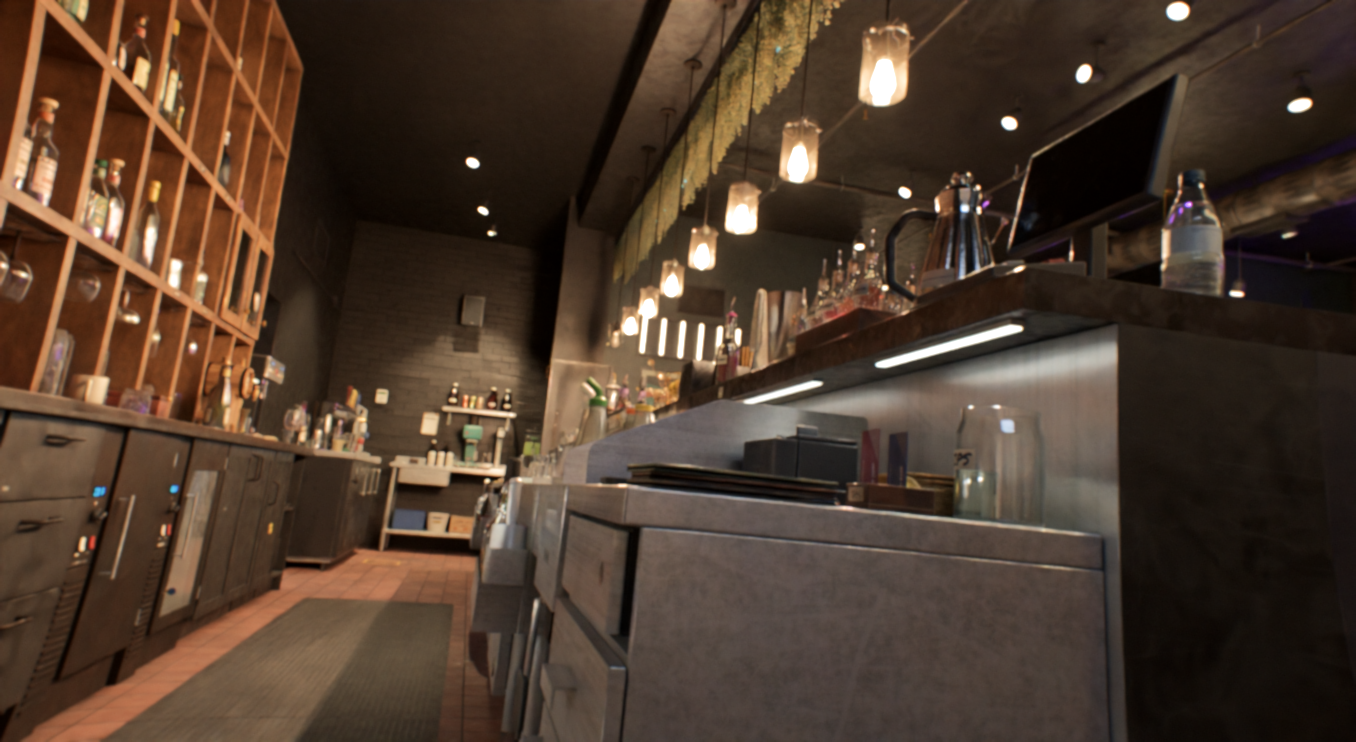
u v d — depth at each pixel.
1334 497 0.997
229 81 3.729
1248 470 0.978
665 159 5.961
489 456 9.357
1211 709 0.918
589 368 7.696
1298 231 7.390
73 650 2.546
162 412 3.064
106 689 2.893
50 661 2.461
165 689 2.902
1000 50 4.969
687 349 8.003
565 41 5.280
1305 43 4.797
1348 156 5.699
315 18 5.341
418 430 9.222
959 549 0.901
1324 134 5.752
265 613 4.434
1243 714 0.925
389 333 9.309
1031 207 1.274
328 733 2.500
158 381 3.479
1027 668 0.898
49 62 2.628
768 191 7.120
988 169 6.580
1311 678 0.951
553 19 5.054
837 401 1.673
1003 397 1.153
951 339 1.113
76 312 2.842
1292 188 5.969
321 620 4.325
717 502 0.845
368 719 2.669
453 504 9.190
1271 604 0.956
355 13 5.230
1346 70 5.049
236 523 4.002
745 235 8.348
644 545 0.821
